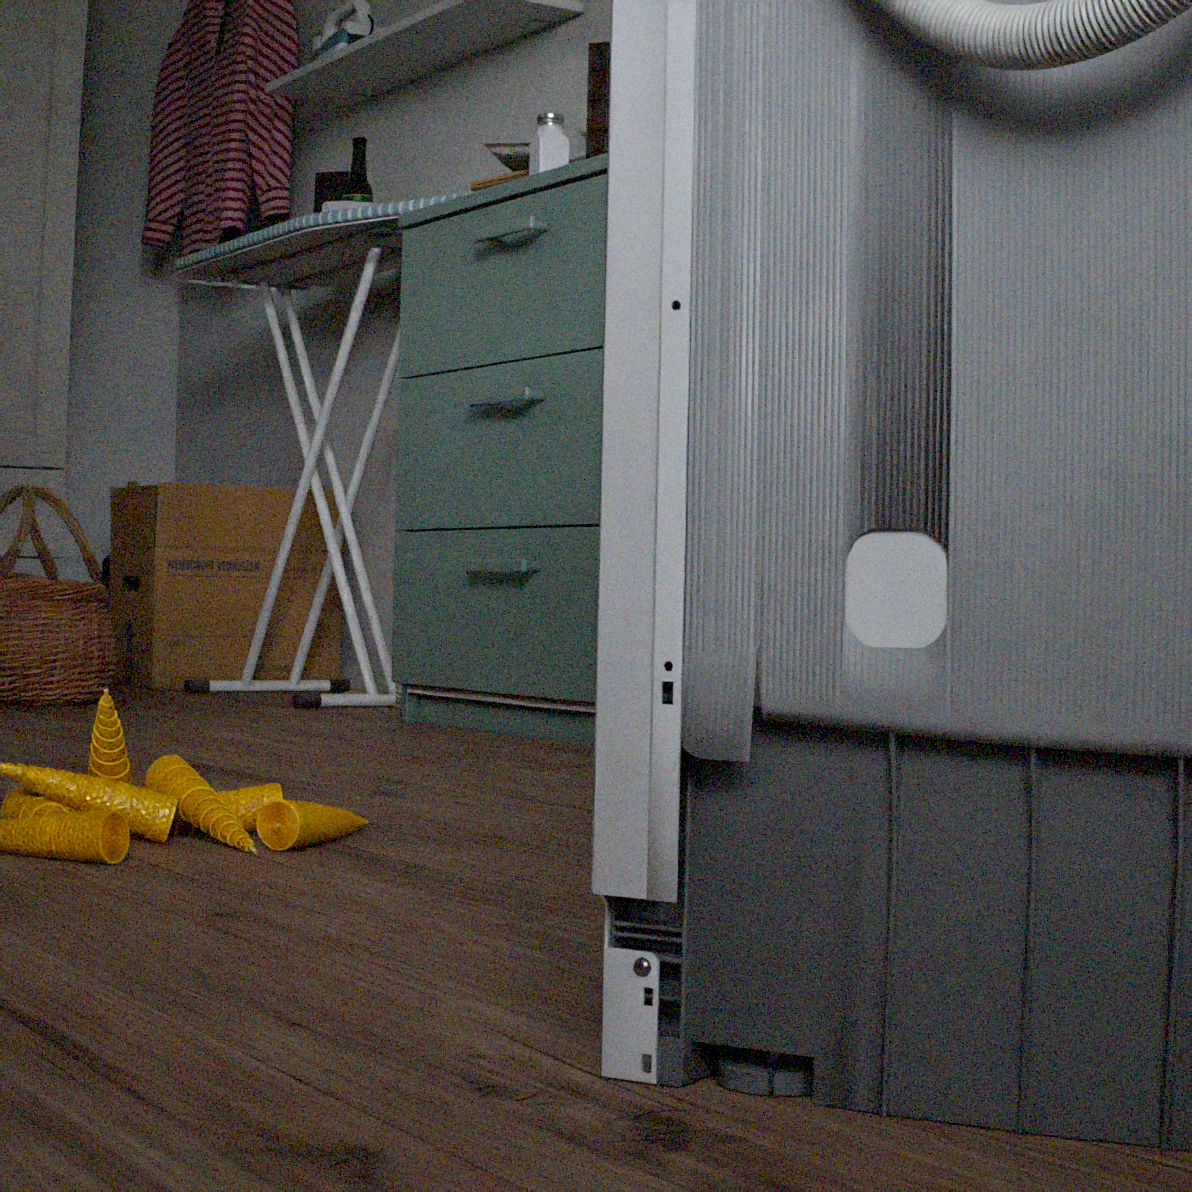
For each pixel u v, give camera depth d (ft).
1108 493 2.473
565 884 4.807
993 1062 2.587
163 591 13.139
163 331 16.630
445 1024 3.199
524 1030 3.171
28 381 13.979
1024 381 2.526
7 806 5.320
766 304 2.706
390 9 13.742
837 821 2.708
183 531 13.204
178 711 10.975
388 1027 3.162
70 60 14.051
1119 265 2.462
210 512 13.299
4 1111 2.536
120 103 16.354
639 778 2.784
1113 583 2.471
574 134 11.800
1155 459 2.442
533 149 9.563
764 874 2.760
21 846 4.939
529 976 3.629
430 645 10.193
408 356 10.433
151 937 3.897
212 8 15.114
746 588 2.720
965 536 2.566
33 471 13.989
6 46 13.802
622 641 2.799
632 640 2.791
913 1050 2.642
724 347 2.735
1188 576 2.423
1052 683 2.510
